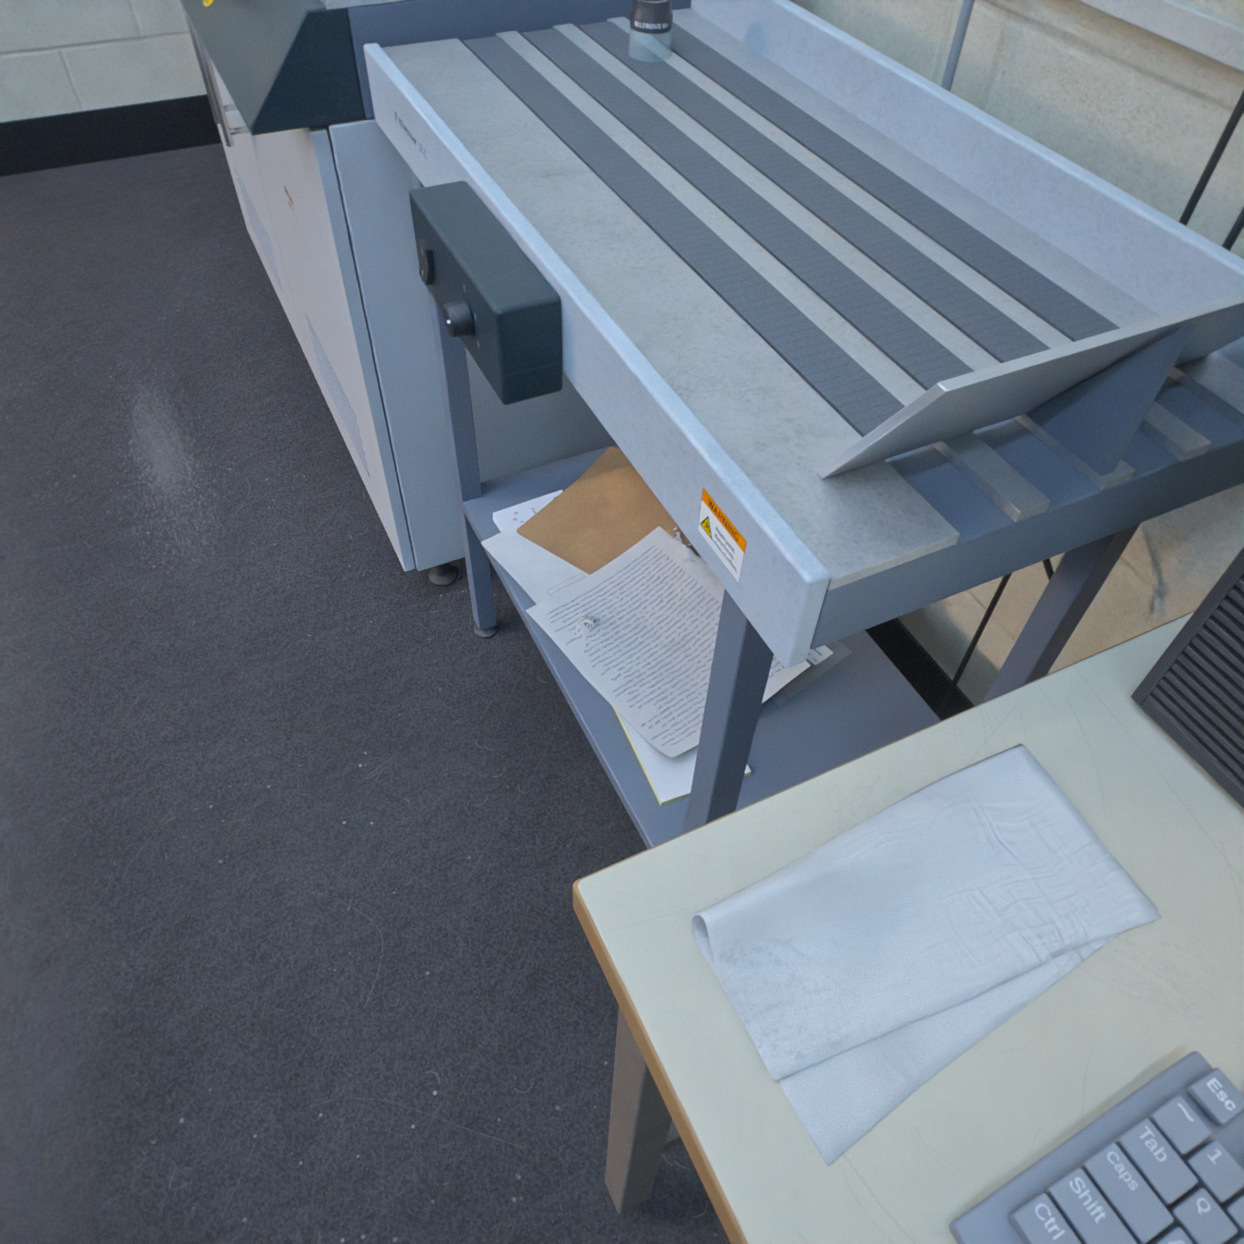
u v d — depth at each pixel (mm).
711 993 436
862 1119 403
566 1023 1137
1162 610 971
